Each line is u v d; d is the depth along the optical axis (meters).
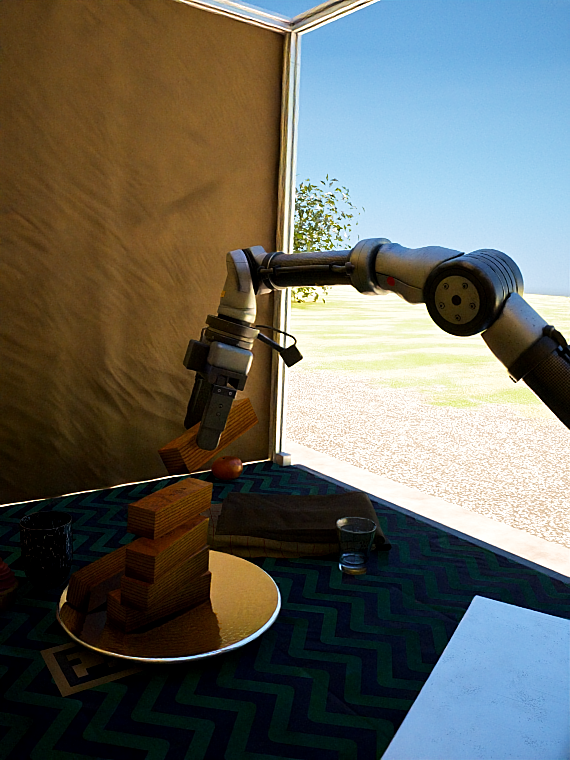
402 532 1.142
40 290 1.166
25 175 1.119
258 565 0.990
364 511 1.122
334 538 1.035
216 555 0.968
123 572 0.846
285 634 0.800
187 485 0.880
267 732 0.622
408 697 0.684
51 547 0.858
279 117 1.420
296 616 0.844
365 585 0.938
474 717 0.627
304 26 1.333
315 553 1.030
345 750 0.601
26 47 1.084
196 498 0.864
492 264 0.567
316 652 0.763
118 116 1.204
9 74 1.075
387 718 0.649
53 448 1.227
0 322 1.136
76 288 1.210
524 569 1.007
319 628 0.817
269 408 1.537
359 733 0.625
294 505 1.186
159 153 1.264
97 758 0.576
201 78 1.293
